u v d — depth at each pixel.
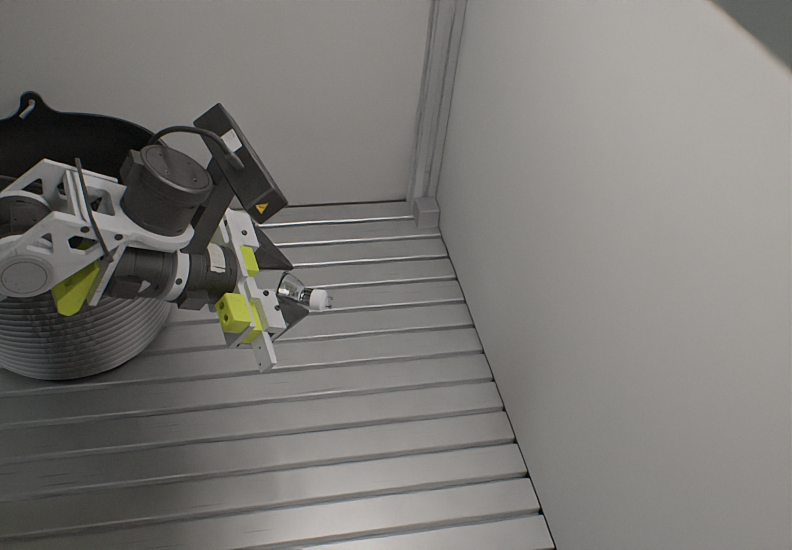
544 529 0.873
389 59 1.109
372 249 1.204
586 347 0.742
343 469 0.910
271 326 0.689
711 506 0.556
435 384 1.022
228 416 0.952
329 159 1.215
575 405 0.778
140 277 0.629
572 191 0.747
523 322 0.906
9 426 0.922
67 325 0.870
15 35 0.986
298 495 0.880
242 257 0.700
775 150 0.463
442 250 1.215
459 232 1.142
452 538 0.856
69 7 0.973
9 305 0.821
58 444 0.904
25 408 0.936
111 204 0.603
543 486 0.882
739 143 0.496
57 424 0.937
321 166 1.222
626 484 0.682
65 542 0.817
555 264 0.801
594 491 0.749
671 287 0.587
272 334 0.704
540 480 0.890
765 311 0.483
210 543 0.829
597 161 0.691
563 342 0.796
